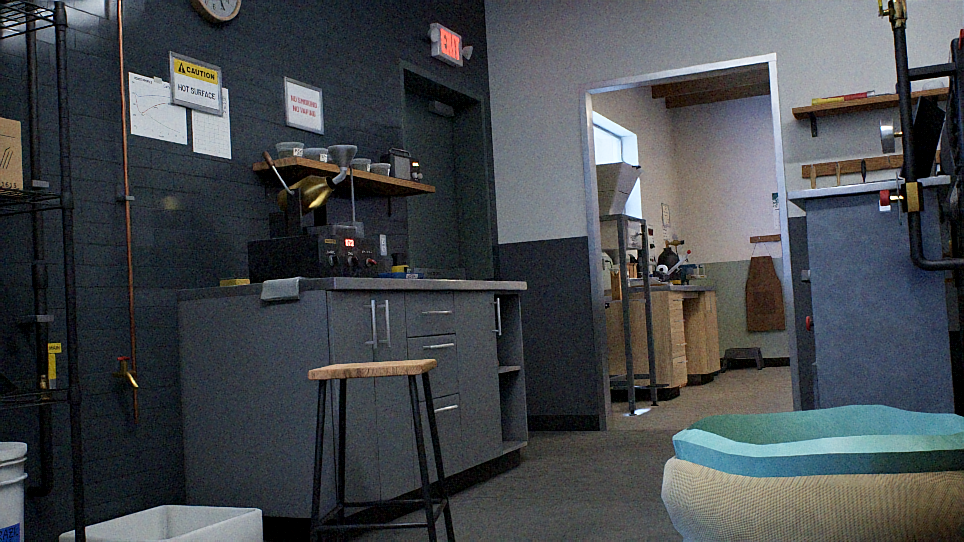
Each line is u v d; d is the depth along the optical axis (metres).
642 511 3.466
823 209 2.494
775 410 6.374
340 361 3.194
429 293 3.810
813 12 5.361
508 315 4.729
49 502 2.882
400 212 4.995
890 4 2.290
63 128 2.455
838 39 5.304
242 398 3.314
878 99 5.028
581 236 5.910
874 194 2.443
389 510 3.547
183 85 3.543
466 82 5.866
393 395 3.496
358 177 4.233
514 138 6.107
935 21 5.101
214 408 3.364
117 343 3.173
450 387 3.920
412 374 2.614
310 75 4.323
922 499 1.252
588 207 5.882
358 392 3.282
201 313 3.395
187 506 3.211
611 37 5.849
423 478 2.598
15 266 2.832
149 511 3.183
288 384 3.235
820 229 2.496
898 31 2.284
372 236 4.701
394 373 2.616
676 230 10.780
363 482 3.270
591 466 4.532
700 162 10.901
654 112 10.227
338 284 3.180
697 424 1.596
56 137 3.003
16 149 2.468
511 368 4.594
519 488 4.068
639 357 7.535
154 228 3.365
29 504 2.817
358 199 4.624
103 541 2.771
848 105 5.090
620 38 5.826
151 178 3.369
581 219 5.912
